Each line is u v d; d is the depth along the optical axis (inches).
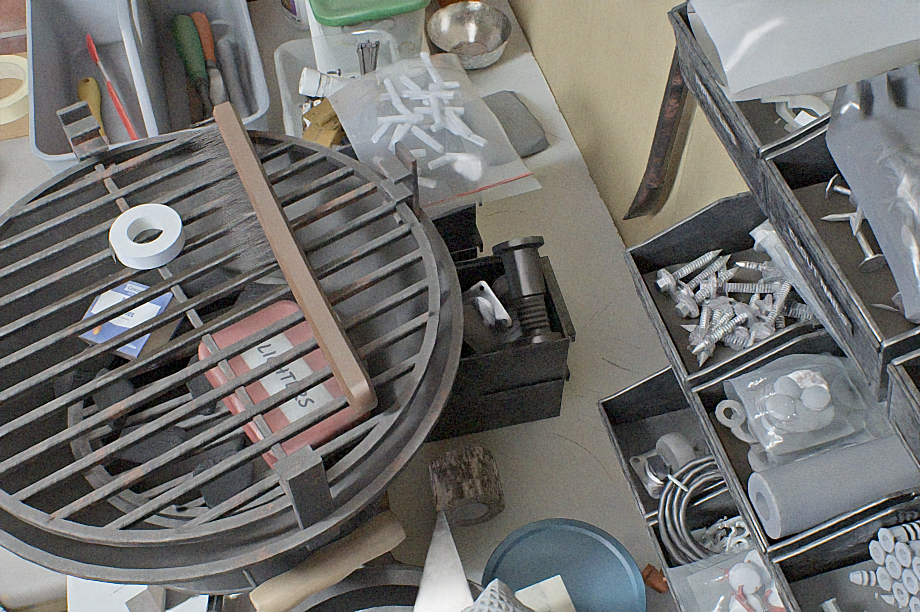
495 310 36.38
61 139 45.91
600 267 43.32
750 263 24.79
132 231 26.68
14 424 23.42
